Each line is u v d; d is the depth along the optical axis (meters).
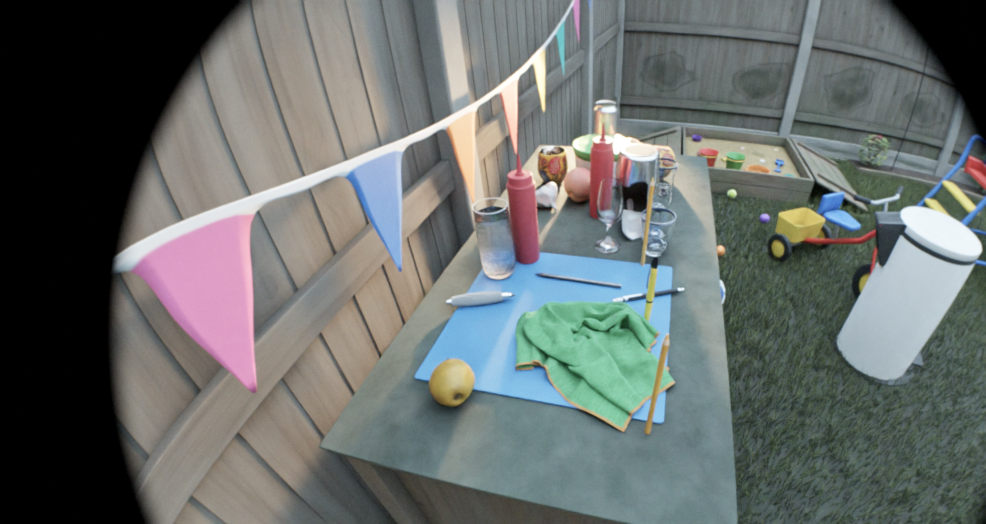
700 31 3.333
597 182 0.894
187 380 0.426
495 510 0.656
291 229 0.556
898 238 1.431
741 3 3.119
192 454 0.417
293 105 0.516
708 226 0.920
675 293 0.745
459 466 0.504
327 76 0.564
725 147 3.540
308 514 0.656
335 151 0.615
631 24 3.426
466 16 0.930
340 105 0.604
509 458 0.511
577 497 0.473
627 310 0.645
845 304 2.055
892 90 3.197
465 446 0.525
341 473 0.737
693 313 0.704
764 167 3.125
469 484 0.487
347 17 0.574
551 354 0.603
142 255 0.278
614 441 0.525
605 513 0.458
